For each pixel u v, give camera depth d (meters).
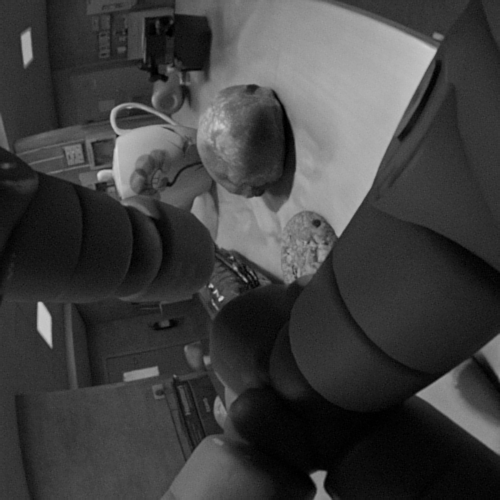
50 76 4.765
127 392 2.348
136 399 2.321
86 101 5.097
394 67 0.134
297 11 0.197
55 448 1.886
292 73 0.228
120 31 4.694
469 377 0.110
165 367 5.630
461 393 0.110
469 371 0.111
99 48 4.789
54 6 3.829
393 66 0.135
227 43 0.343
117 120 3.432
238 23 0.300
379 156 0.163
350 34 0.156
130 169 0.443
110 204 0.054
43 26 3.838
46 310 4.059
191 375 2.534
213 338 0.059
